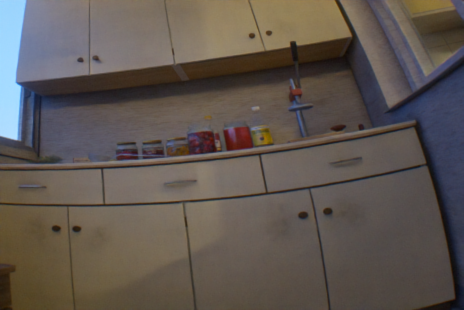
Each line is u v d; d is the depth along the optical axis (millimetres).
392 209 895
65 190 1206
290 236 932
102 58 1819
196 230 1018
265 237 950
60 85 1901
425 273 714
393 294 700
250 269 888
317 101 1694
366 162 1023
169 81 1927
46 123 1970
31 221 1145
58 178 1242
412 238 810
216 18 1810
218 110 1798
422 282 696
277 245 922
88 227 1095
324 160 1069
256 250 927
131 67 1749
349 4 1671
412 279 715
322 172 1045
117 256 1005
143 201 1124
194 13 1861
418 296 666
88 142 1844
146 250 1003
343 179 1010
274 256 899
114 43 1860
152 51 1778
